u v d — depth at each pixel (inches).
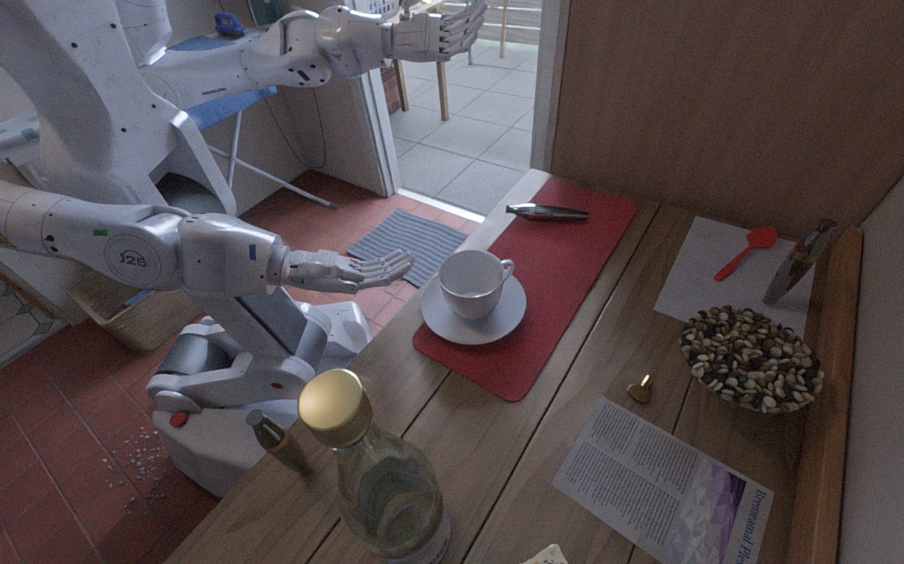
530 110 112.44
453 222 82.79
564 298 23.67
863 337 17.96
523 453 18.47
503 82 126.95
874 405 15.09
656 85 25.24
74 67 19.50
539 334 22.17
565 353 21.31
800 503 15.27
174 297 67.17
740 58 22.06
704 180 27.13
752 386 15.84
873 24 18.55
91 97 20.64
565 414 19.10
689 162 26.96
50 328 74.31
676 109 25.43
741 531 15.33
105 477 54.16
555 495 16.83
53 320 75.66
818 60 20.34
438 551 14.09
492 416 19.41
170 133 25.96
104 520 50.44
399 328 23.57
